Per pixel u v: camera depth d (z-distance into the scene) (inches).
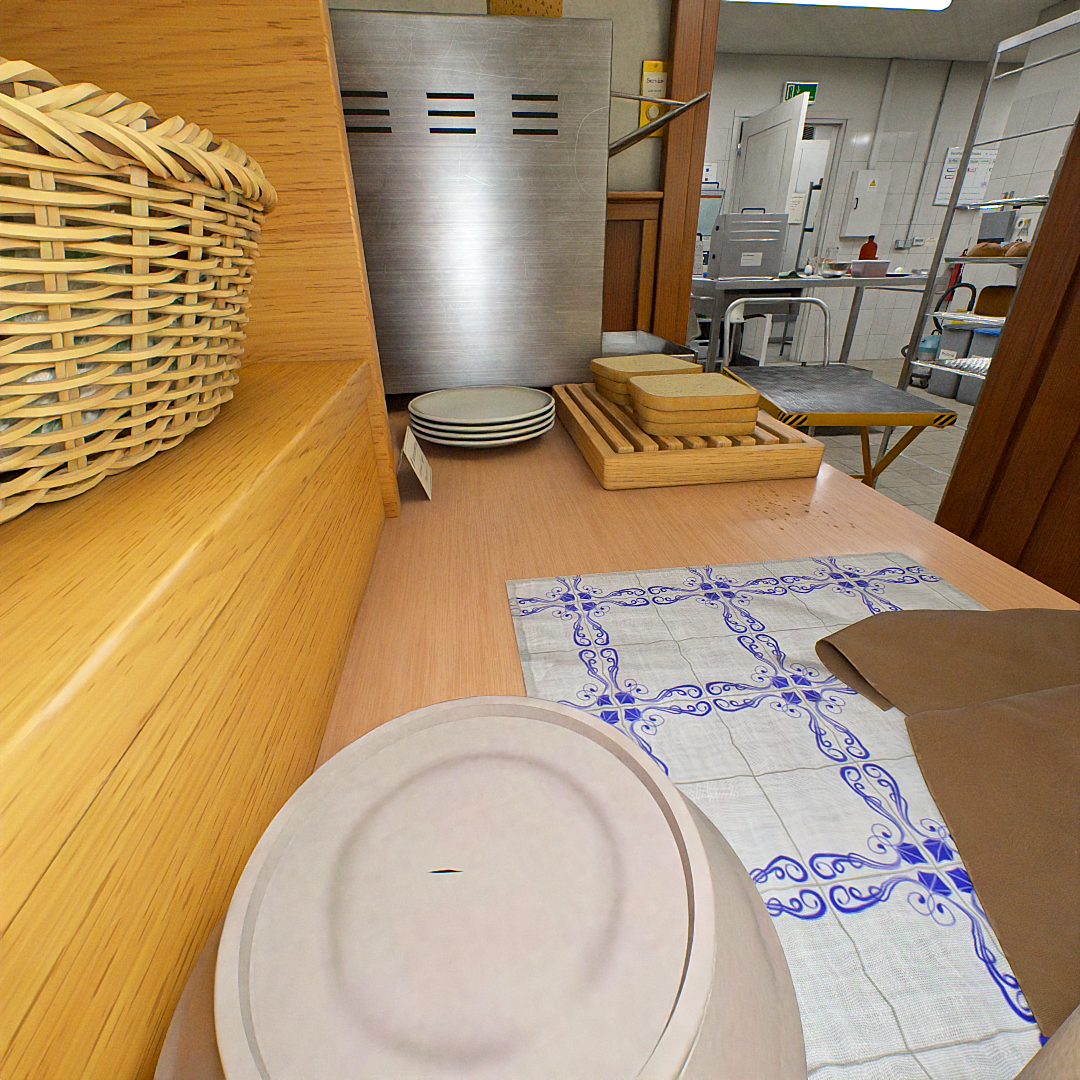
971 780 7.91
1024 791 7.63
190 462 7.10
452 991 2.42
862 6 143.46
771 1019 2.74
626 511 16.87
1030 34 57.28
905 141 194.63
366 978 2.48
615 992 2.40
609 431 19.95
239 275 8.30
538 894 2.78
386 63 21.80
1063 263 50.48
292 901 2.79
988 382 58.67
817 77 182.24
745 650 10.82
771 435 19.27
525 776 3.42
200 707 5.27
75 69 11.17
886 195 201.95
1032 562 53.92
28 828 2.98
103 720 3.62
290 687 7.68
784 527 15.75
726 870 3.21
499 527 15.98
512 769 3.47
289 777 7.39
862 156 194.92
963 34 162.71
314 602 9.04
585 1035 2.27
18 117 3.89
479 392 25.77
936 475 109.72
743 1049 2.44
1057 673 9.42
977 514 60.62
